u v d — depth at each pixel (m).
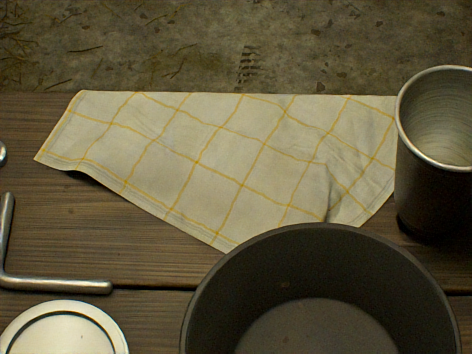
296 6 2.121
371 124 0.923
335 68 2.034
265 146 0.896
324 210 0.855
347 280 0.814
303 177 0.870
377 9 2.113
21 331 0.752
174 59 2.055
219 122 0.924
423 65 2.034
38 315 0.754
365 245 0.789
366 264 0.798
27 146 0.922
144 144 0.898
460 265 0.849
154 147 0.897
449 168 0.730
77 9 2.132
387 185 0.889
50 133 0.929
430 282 0.762
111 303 0.838
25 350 0.745
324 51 2.057
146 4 2.134
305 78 2.022
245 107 0.934
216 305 0.779
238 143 0.899
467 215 0.818
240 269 0.787
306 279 0.818
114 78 2.034
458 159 0.858
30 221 0.881
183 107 0.933
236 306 0.799
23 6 2.142
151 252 0.862
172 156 0.893
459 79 0.786
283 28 2.091
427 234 0.844
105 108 0.933
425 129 0.834
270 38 2.078
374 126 0.922
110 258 0.860
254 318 0.819
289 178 0.878
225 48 2.066
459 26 2.086
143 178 0.888
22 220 0.881
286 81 2.019
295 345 0.810
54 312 0.757
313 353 0.806
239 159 0.888
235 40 2.077
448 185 0.759
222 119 0.928
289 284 0.819
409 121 0.810
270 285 0.812
